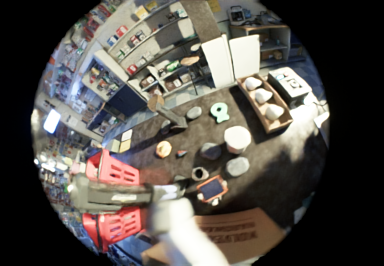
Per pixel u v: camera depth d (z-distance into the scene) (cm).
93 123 245.5
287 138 22.1
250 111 34.0
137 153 54.7
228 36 123.9
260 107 31.8
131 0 56.9
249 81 33.4
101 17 60.4
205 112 44.7
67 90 148.3
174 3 74.6
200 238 11.9
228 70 129.2
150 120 62.6
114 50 129.3
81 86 157.5
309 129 16.9
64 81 124.9
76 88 164.5
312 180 10.7
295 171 16.4
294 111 22.9
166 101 214.3
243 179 25.5
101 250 10.1
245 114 34.6
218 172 30.7
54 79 101.2
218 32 80.9
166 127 49.4
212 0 66.9
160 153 44.3
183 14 87.9
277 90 28.7
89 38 87.0
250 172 25.3
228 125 36.5
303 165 15.1
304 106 20.2
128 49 128.3
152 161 46.6
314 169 11.5
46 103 121.5
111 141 68.7
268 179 21.1
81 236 67.4
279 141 23.6
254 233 8.3
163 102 216.3
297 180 14.7
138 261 65.5
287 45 70.4
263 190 20.4
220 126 38.1
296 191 13.4
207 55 110.4
